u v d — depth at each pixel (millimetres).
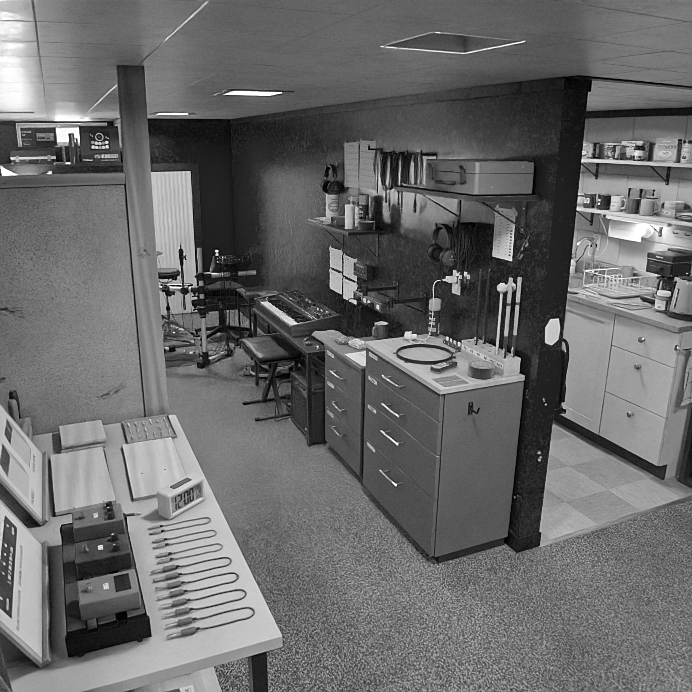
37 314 2216
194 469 2068
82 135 6155
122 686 1239
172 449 2176
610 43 1570
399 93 3251
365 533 3087
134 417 2460
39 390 2289
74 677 1238
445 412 2620
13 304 2175
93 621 1392
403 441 2934
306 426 4064
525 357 2740
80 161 6590
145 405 2457
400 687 2189
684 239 3844
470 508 2829
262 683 1404
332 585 2715
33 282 2182
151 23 1379
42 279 2191
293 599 2627
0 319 2171
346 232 3710
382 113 3646
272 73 2378
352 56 1909
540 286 2601
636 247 4187
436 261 3205
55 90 3014
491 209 2836
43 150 6456
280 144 5305
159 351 2421
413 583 2730
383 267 3858
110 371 2374
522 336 2742
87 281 2253
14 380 2244
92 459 2089
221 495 3411
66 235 2183
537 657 2319
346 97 3564
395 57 1921
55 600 1454
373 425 3215
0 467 1702
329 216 4116
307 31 1487
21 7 1186
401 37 1561
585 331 3929
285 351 4260
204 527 1754
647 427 3556
